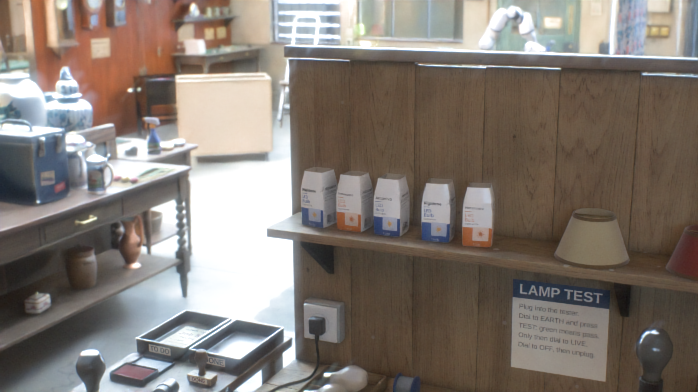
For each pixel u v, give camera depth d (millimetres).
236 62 12224
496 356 1929
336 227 1928
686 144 1667
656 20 9831
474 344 1945
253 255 5888
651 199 1716
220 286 5305
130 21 10220
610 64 1673
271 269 5606
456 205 1890
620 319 1795
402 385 1907
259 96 8665
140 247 4886
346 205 1887
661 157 1691
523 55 1738
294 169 2038
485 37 7284
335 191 1940
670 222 1711
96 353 1800
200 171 8411
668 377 1780
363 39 11324
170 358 2022
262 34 11955
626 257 1676
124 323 4747
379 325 2036
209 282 5375
